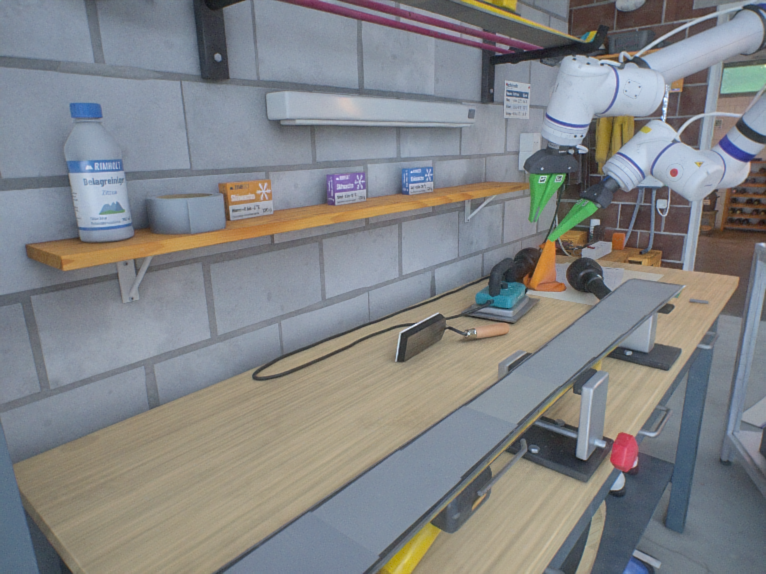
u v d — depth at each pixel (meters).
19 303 0.670
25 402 0.694
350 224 1.115
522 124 1.640
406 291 1.310
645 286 0.997
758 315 1.855
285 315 1.018
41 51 0.644
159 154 0.777
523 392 0.588
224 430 0.742
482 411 0.548
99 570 0.500
